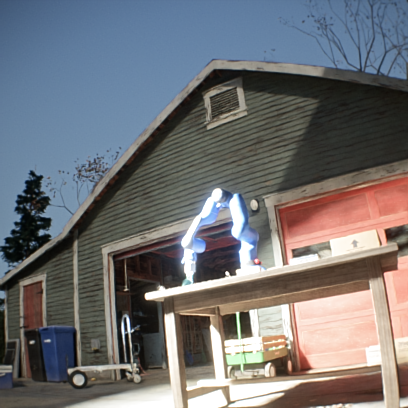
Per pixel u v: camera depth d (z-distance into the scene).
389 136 4.071
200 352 9.361
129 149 5.742
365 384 2.460
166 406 2.619
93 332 5.838
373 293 1.656
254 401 2.484
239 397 2.756
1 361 7.113
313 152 4.511
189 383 4.217
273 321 4.436
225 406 2.408
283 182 4.653
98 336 5.756
